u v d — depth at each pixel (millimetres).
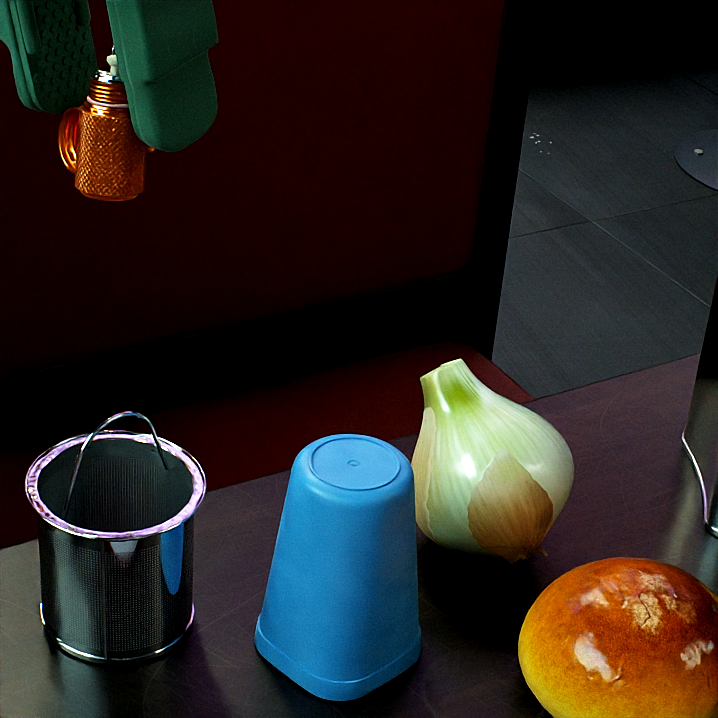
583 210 2815
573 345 2434
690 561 816
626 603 695
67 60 525
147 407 1403
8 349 1229
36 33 507
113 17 474
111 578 684
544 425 780
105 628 698
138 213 1229
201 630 736
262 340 1438
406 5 1270
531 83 3272
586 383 2349
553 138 3056
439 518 767
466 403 777
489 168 1443
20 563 760
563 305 2531
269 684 712
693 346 2468
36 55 514
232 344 1421
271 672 718
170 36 478
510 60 1394
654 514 846
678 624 690
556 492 768
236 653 726
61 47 522
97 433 676
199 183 1246
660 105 3251
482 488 754
